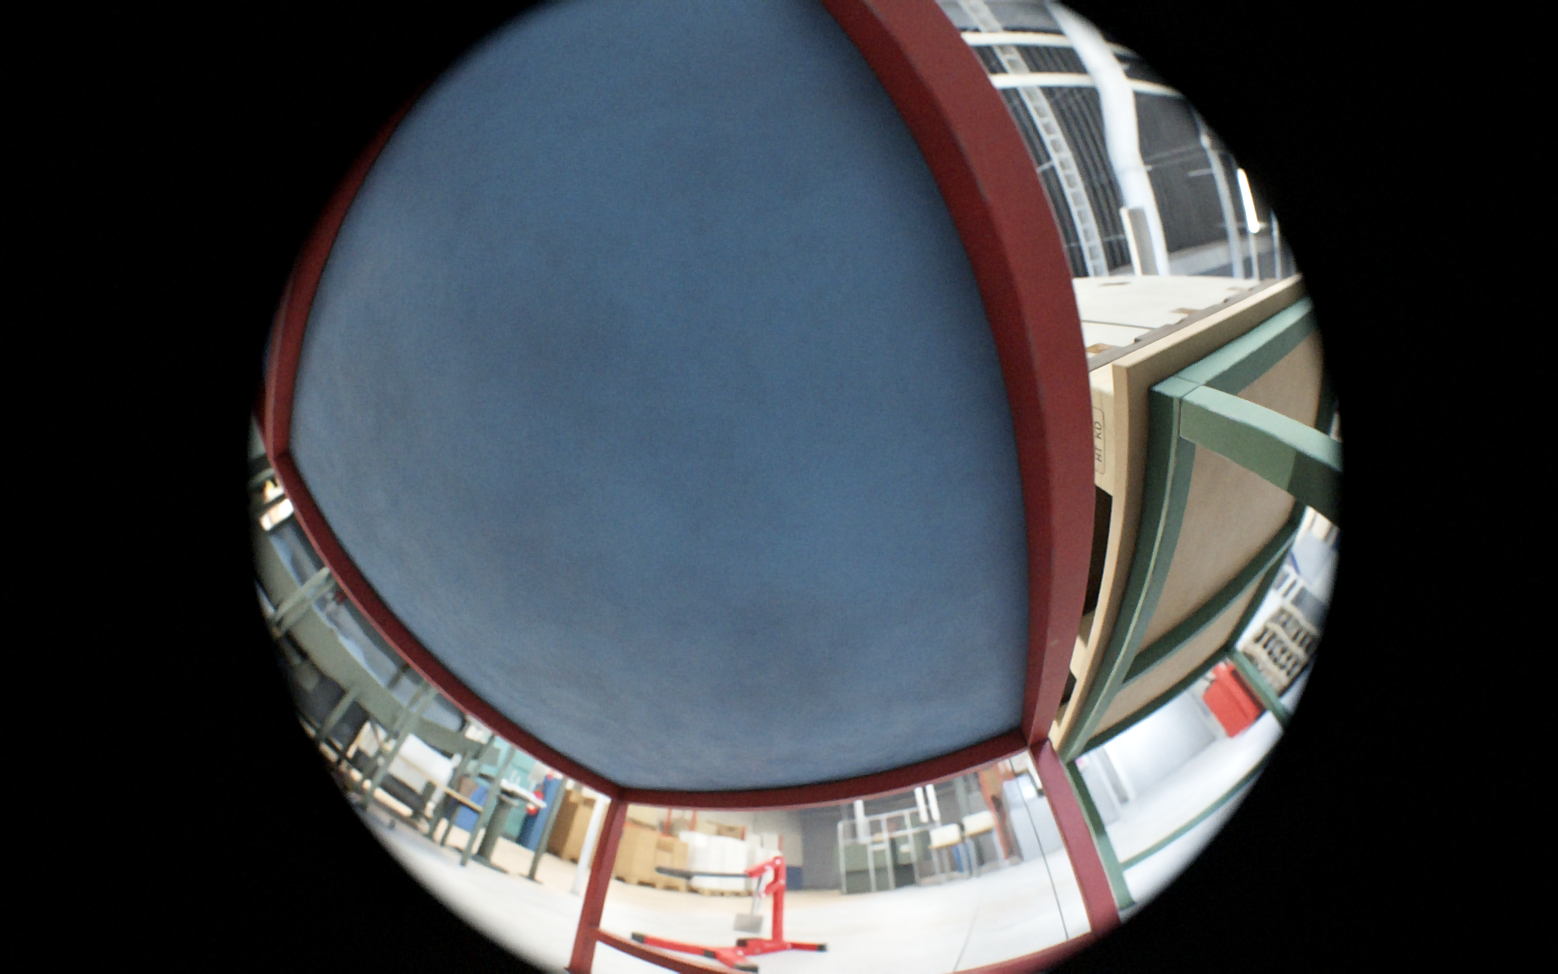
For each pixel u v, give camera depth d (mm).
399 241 120
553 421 197
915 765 468
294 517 650
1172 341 192
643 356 181
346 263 111
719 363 184
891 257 157
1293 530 277
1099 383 290
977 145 97
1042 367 144
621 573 256
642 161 129
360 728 633
